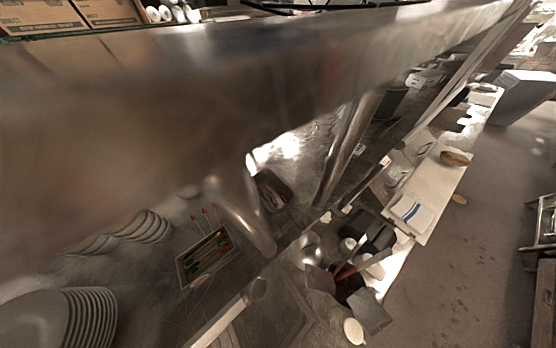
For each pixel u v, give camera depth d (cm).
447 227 167.4
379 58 9.3
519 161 225.8
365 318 47.6
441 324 118.0
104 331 25.8
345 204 48.4
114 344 27.2
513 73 255.5
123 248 38.9
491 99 183.0
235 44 6.4
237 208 11.2
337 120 76.2
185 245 38.4
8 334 22.7
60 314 22.9
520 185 197.9
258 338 71.0
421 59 14.7
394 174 104.4
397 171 106.1
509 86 252.2
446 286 133.3
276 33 8.6
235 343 59.9
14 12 106.1
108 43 11.3
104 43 11.6
